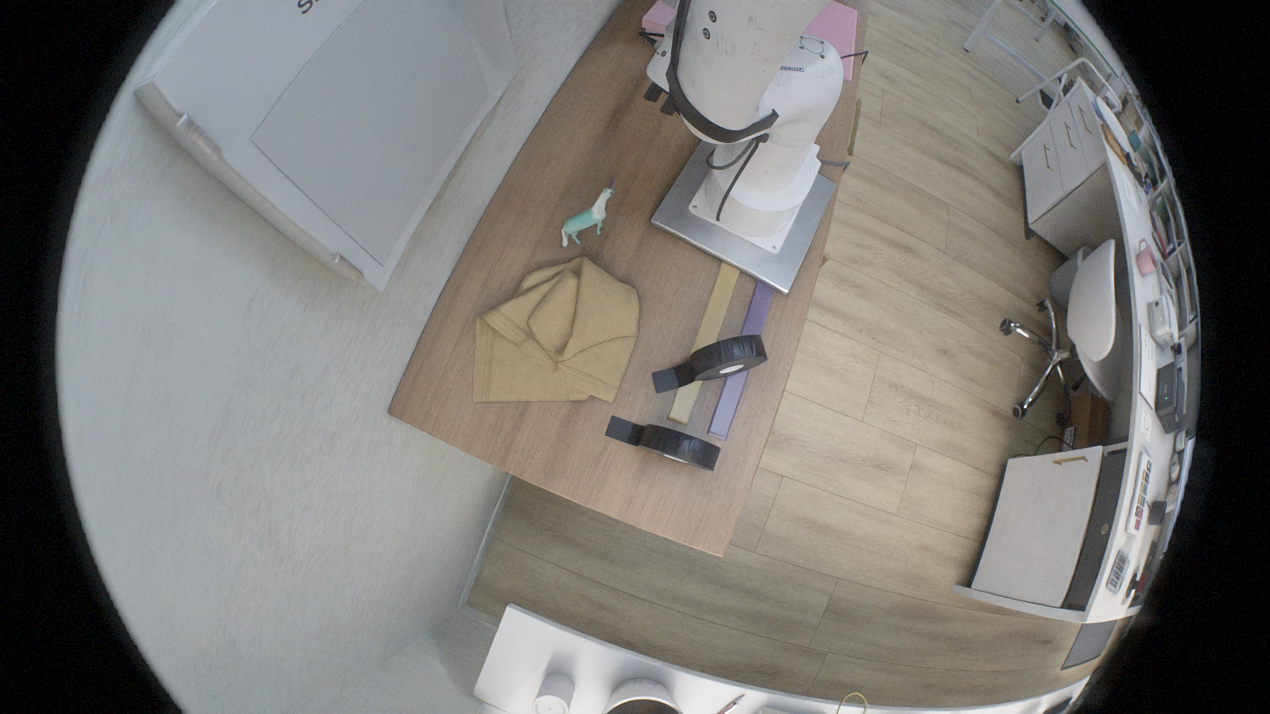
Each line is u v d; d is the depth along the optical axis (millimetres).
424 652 934
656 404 580
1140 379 711
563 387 582
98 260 128
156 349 210
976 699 1184
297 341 374
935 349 1517
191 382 254
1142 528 614
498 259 624
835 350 1518
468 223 618
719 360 511
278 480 392
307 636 487
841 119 681
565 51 653
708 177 595
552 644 867
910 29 1926
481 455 567
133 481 190
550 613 1337
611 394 580
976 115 1789
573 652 863
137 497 194
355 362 480
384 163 313
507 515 1406
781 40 236
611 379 581
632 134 668
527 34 529
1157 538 582
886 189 1663
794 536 1386
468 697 824
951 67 1867
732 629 1321
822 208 627
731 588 1352
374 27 230
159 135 151
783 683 1270
